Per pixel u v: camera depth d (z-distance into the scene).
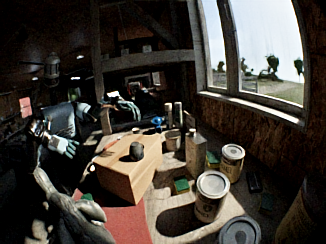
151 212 0.390
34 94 4.193
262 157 0.459
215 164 0.538
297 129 0.229
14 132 2.332
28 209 0.935
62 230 0.136
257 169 0.430
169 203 0.419
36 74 2.918
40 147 0.499
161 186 0.510
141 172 0.462
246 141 0.596
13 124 2.387
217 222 0.293
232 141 0.726
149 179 0.525
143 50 1.113
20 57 1.277
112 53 4.338
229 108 0.745
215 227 0.279
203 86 1.199
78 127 3.593
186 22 1.130
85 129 4.979
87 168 0.671
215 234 0.257
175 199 0.432
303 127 0.195
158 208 0.404
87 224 0.207
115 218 0.366
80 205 0.210
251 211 0.268
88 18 1.551
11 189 1.063
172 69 1.961
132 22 2.202
